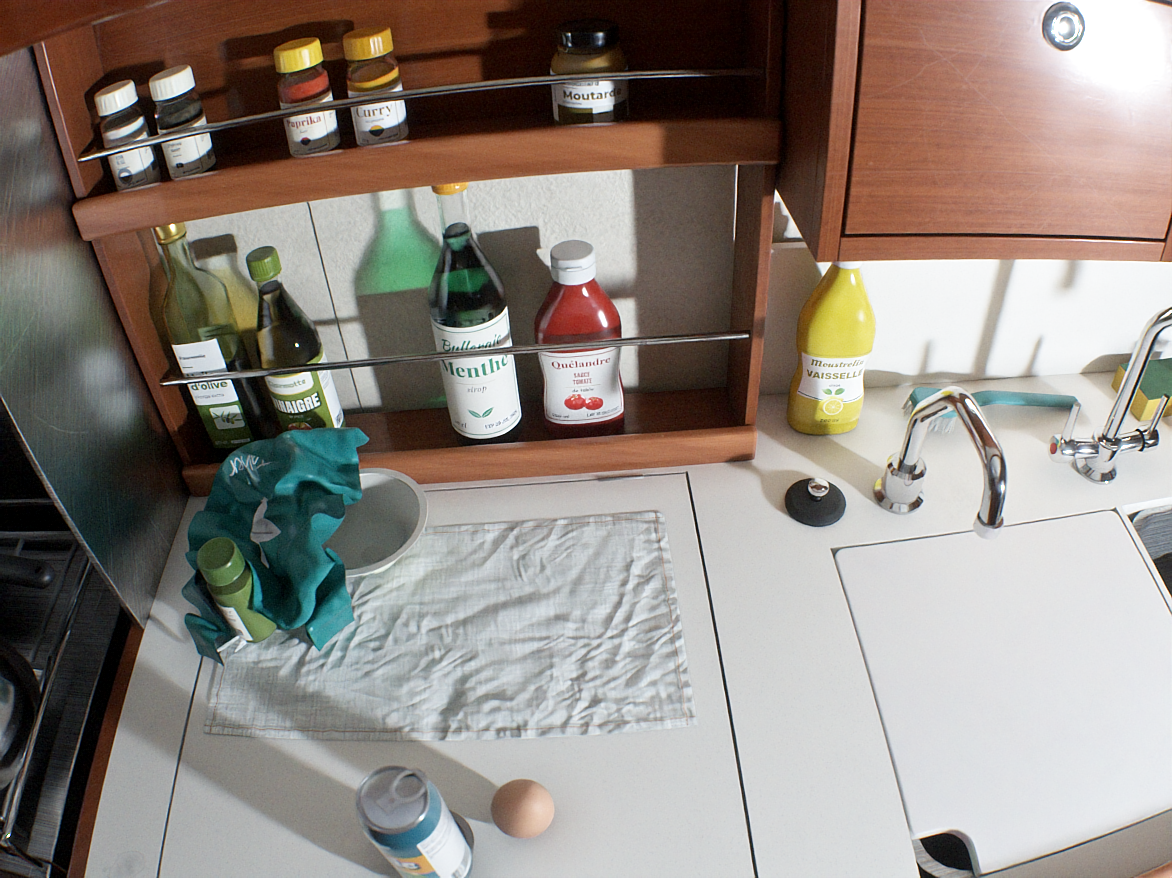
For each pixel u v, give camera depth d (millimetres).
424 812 418
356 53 564
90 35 560
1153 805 485
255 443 737
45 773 567
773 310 815
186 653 652
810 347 765
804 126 543
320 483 698
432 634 670
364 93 584
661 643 656
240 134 654
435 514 776
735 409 843
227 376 728
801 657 637
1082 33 436
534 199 745
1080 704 569
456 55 630
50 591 747
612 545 738
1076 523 718
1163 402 714
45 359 546
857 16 440
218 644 661
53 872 498
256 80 623
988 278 799
